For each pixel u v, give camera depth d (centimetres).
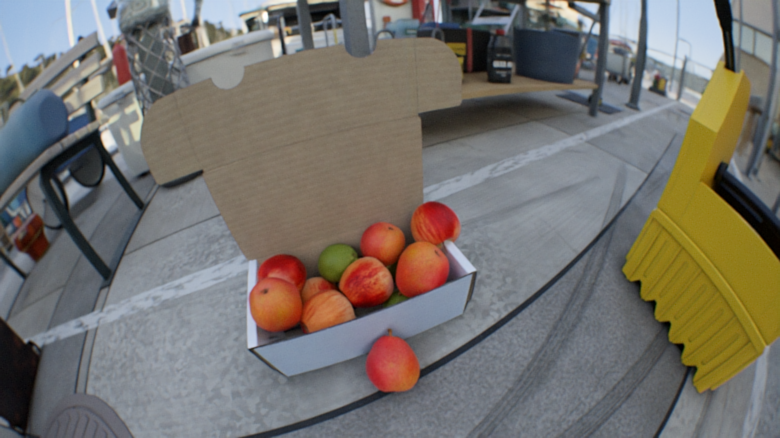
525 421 23.8
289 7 462.4
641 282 36.3
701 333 17.4
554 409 23.9
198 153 26.5
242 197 32.2
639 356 25.1
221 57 107.9
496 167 78.7
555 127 109.2
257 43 113.8
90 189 130.9
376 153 36.5
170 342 35.1
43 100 21.3
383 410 28.3
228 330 38.9
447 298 34.4
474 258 49.6
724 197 20.4
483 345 34.8
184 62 96.8
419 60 30.9
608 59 335.9
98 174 127.8
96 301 40.0
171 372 30.0
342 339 30.8
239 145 28.4
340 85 29.3
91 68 39.7
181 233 64.4
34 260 49.7
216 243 59.5
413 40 29.0
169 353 33.1
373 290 33.3
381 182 39.5
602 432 18.3
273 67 25.0
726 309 13.2
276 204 34.8
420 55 30.5
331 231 40.9
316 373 33.2
